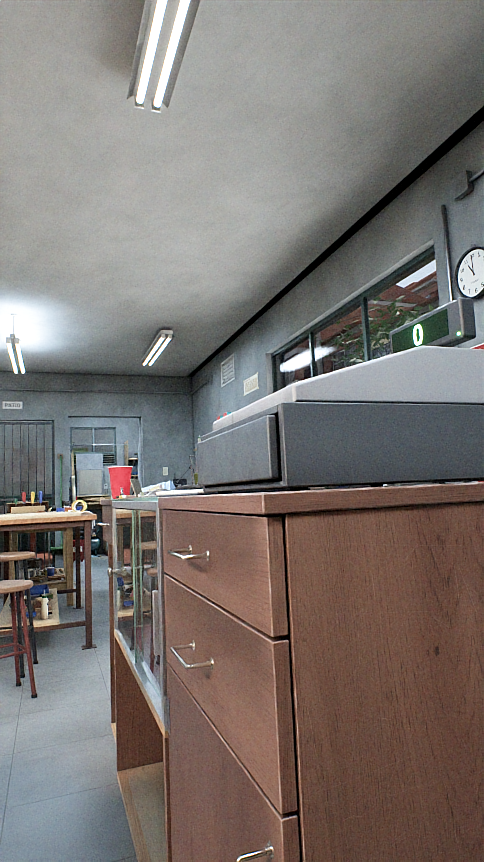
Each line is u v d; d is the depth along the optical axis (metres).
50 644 3.623
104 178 2.968
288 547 0.536
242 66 2.233
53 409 7.319
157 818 1.442
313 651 0.531
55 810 1.674
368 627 0.555
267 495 0.530
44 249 3.769
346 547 0.558
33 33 2.029
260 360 5.439
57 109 2.429
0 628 3.190
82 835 1.543
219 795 0.687
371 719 0.544
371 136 2.718
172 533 0.943
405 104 2.501
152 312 5.160
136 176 2.963
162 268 4.175
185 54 2.159
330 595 0.545
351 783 0.528
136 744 1.729
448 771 0.567
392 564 0.574
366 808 0.531
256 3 1.948
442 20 2.057
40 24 1.992
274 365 5.292
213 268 4.219
